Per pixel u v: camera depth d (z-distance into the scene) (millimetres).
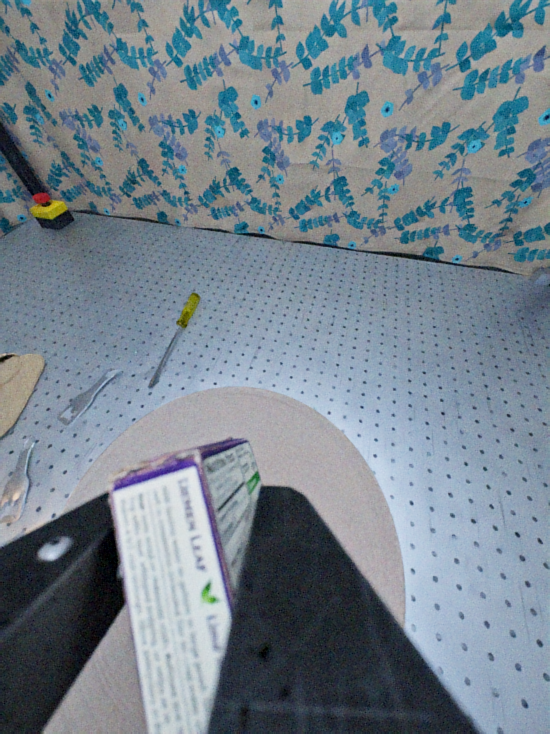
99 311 564
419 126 474
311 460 283
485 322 524
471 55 398
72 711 170
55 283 624
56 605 51
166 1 441
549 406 415
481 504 337
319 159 558
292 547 59
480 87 422
